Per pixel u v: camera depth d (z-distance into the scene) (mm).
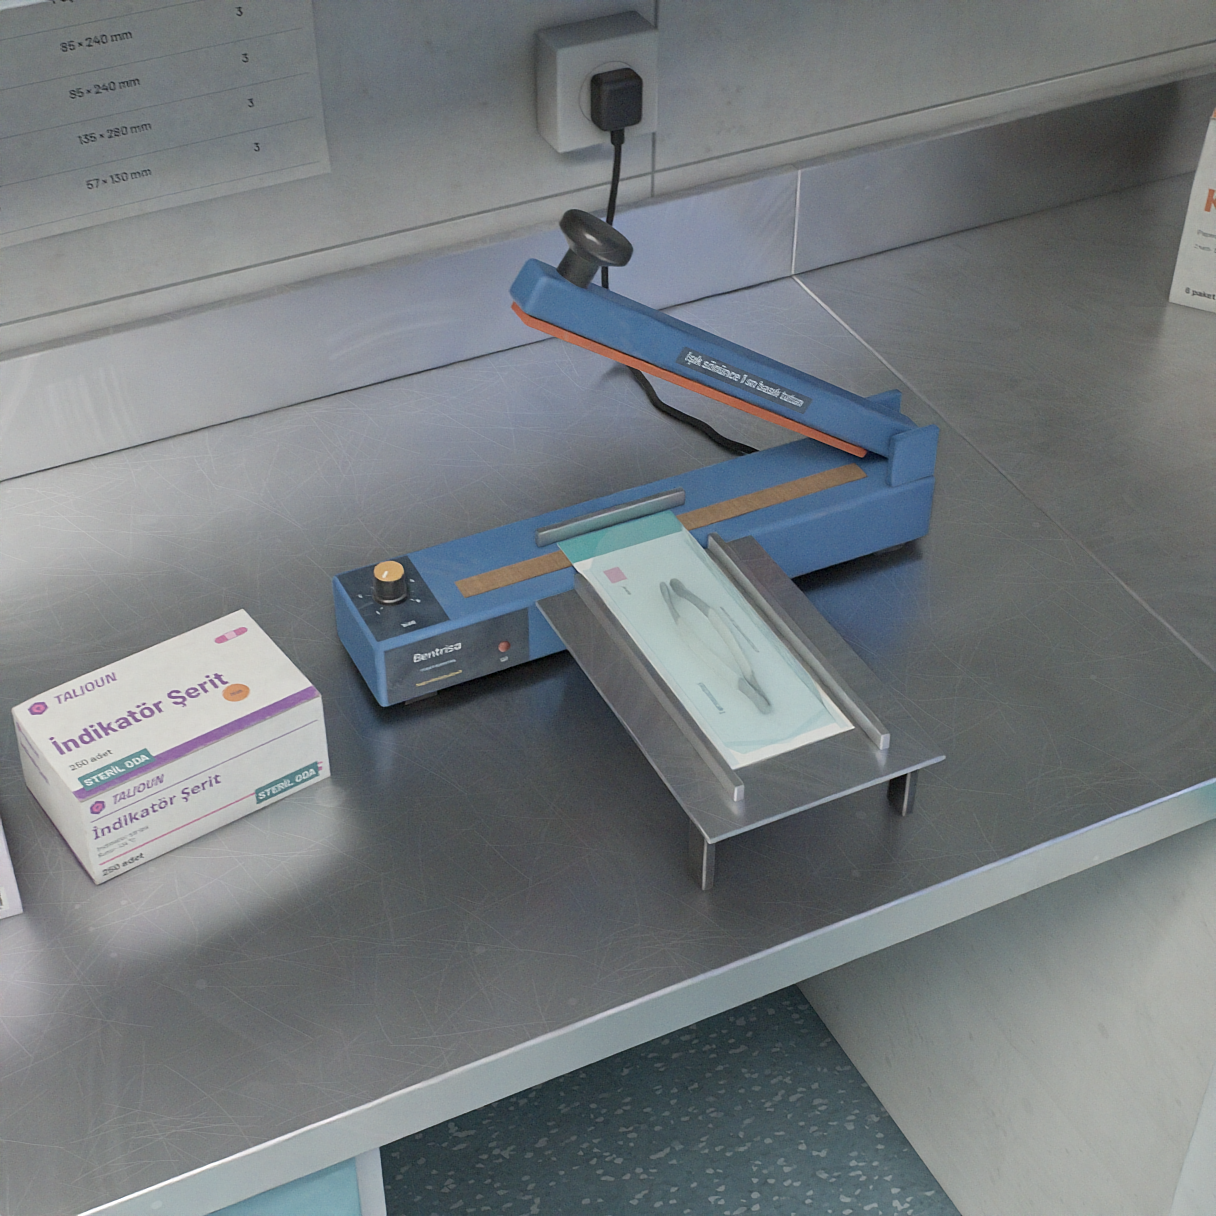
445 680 1359
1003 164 1817
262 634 1312
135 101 1437
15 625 1426
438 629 1332
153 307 1541
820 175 1732
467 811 1292
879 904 1235
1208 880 1548
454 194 1601
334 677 1387
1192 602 1451
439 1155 2167
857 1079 2244
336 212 1563
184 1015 1169
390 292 1609
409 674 1341
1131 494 1547
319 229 1565
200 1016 1169
